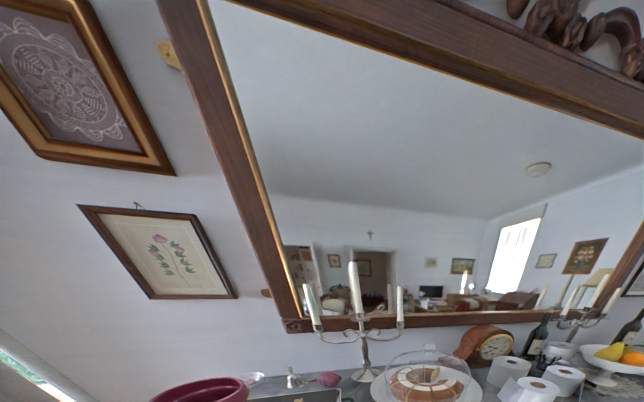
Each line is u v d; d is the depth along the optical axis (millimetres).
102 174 404
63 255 452
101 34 319
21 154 368
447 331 875
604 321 1142
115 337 565
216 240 506
